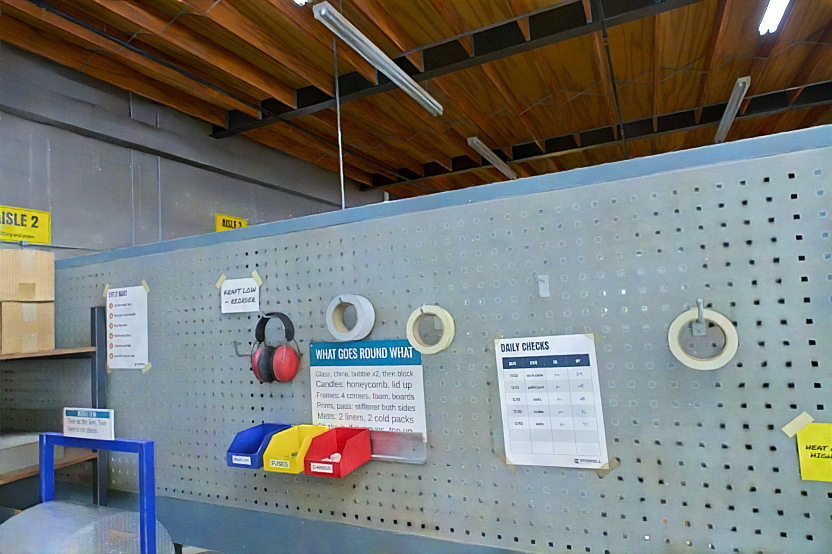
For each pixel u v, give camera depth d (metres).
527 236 1.115
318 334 1.354
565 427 1.058
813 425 0.876
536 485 1.083
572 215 1.074
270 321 1.430
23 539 1.220
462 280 1.178
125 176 5.854
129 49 5.027
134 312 1.689
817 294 0.883
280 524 1.382
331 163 9.233
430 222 1.221
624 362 1.017
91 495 1.752
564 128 8.555
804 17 5.518
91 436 1.359
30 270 1.595
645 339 1.001
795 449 0.888
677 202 0.986
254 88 6.375
